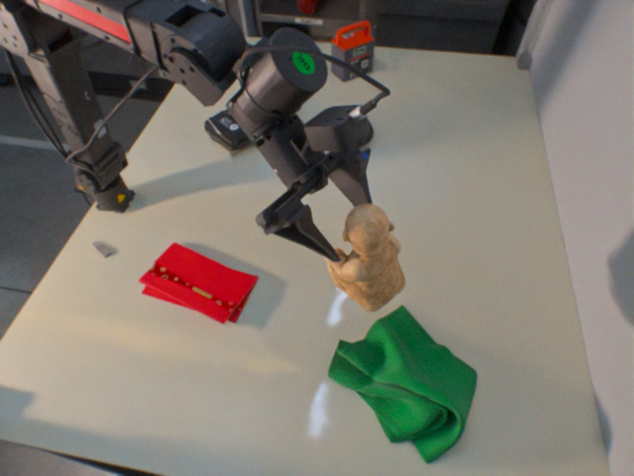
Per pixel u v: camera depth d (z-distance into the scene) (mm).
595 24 719
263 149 435
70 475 1256
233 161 870
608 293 572
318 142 387
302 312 658
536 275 690
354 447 540
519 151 871
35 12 473
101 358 619
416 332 630
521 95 987
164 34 388
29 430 561
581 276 652
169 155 885
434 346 610
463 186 814
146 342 633
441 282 685
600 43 692
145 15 396
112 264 720
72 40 524
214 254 728
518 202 786
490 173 834
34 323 655
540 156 860
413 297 670
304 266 709
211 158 876
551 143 843
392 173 839
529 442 540
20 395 589
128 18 397
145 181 839
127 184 835
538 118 934
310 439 547
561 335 626
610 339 553
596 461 525
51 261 1729
